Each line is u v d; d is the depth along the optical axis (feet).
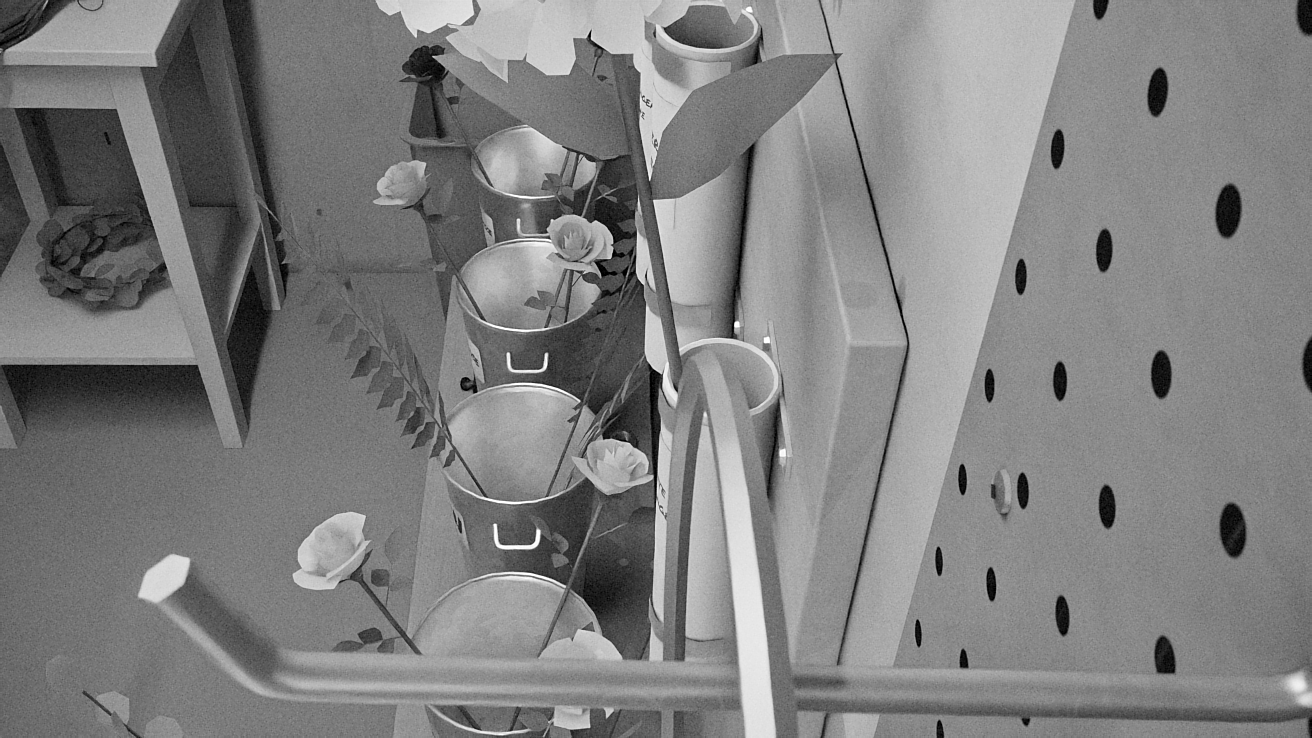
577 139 1.411
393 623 3.638
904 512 1.319
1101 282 0.602
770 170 1.850
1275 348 0.447
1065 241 0.648
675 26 1.988
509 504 4.180
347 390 7.272
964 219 1.105
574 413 4.558
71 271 6.663
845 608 1.580
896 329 1.296
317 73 7.075
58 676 2.412
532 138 5.823
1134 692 0.392
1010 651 0.733
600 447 3.701
